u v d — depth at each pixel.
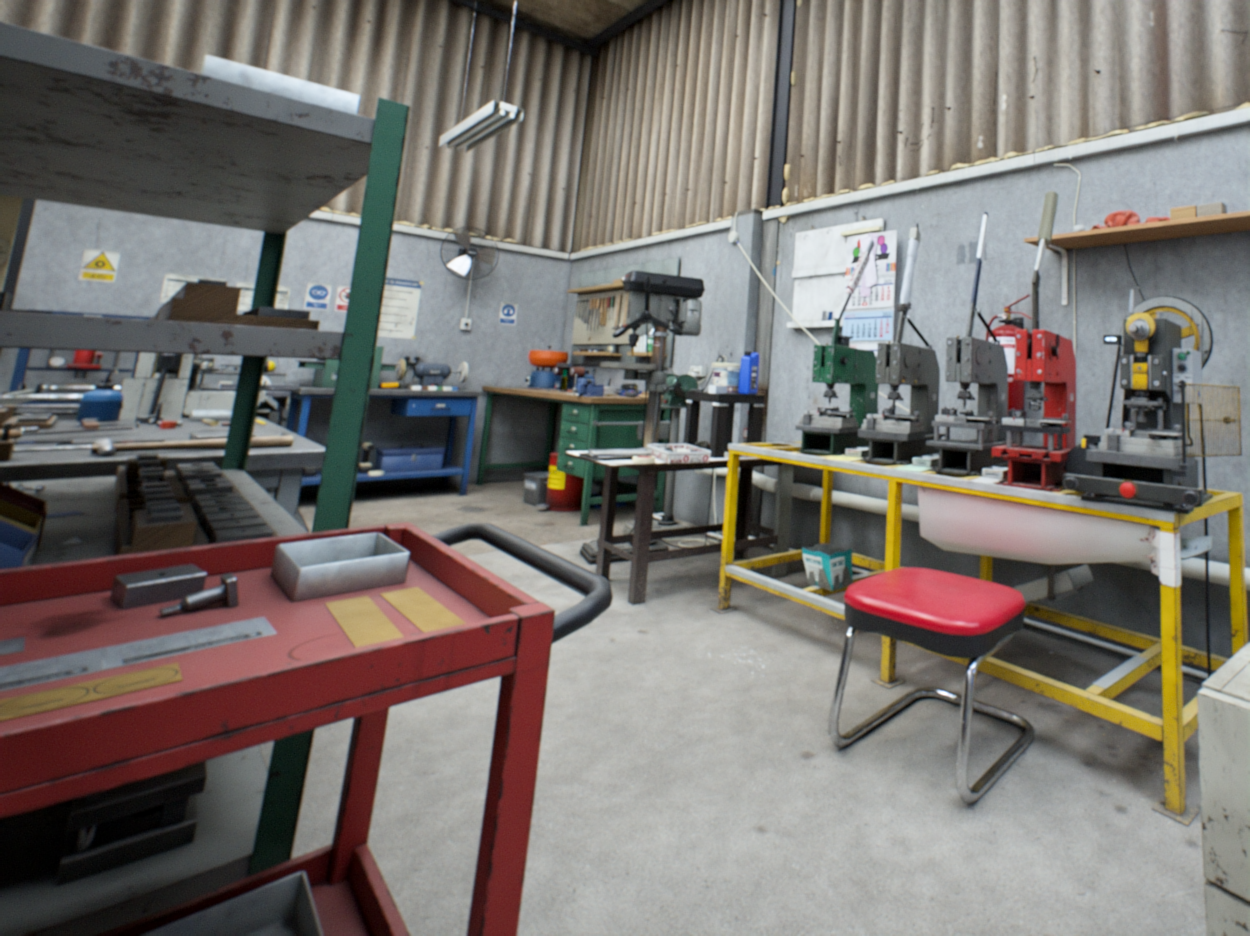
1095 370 3.074
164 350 0.757
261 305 1.565
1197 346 2.339
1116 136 3.108
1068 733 2.180
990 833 1.678
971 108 3.821
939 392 3.646
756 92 5.286
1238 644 2.291
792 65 4.933
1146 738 2.175
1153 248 2.966
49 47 0.715
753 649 2.733
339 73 5.736
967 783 1.880
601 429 4.936
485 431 6.250
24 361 4.305
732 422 3.962
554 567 0.703
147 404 3.009
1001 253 3.493
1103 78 3.275
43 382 4.512
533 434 6.640
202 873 0.763
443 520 4.742
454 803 1.714
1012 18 3.695
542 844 1.578
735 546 3.575
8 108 0.842
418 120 6.150
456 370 6.185
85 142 0.961
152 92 0.763
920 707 2.306
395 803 1.711
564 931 1.346
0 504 0.853
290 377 5.354
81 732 0.387
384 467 5.417
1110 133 3.163
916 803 1.780
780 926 1.373
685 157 5.843
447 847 1.564
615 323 6.011
